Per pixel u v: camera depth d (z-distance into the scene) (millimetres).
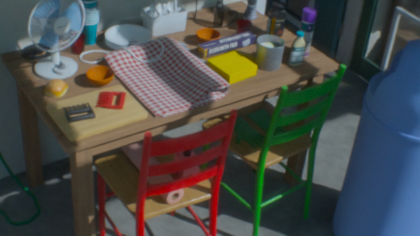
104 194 2718
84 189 2436
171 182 2316
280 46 2844
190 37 3030
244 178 3337
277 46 2840
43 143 3204
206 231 2705
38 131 2970
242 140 2856
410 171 2563
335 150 3616
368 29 4170
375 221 2759
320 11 4492
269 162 2737
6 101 2940
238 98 2636
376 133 2583
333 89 2677
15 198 3051
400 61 2470
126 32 2952
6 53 2761
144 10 2990
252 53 2946
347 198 2868
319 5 4485
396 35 4390
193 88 2572
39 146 3019
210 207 2564
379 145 2586
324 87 2574
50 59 2677
